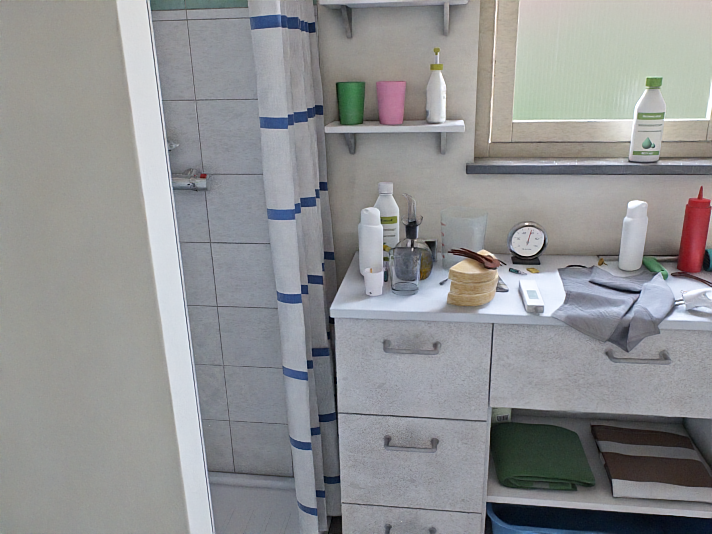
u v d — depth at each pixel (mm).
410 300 1358
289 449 1973
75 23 608
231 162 1684
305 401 1504
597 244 1629
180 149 1692
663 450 1583
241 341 1866
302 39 1435
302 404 1509
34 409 776
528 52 1594
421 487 1460
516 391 1342
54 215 682
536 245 1565
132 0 628
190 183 1643
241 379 1911
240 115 1638
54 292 715
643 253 1620
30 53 625
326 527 1708
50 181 669
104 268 695
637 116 1521
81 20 607
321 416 1654
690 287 1395
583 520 1766
